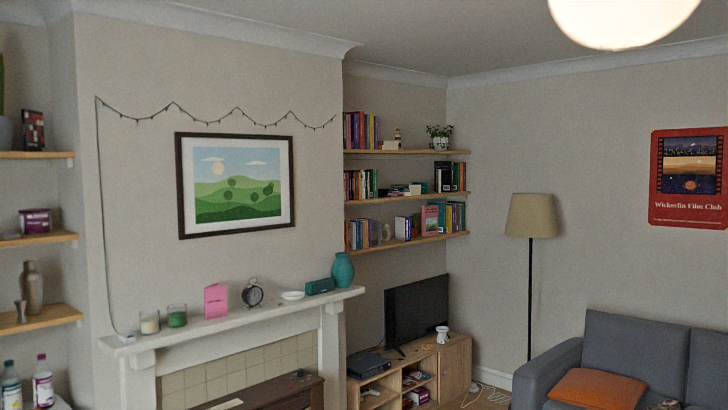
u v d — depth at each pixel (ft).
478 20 8.207
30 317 6.858
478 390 13.253
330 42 9.332
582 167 11.595
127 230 7.122
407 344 12.465
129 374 7.075
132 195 7.146
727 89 9.624
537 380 9.538
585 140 11.510
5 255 7.108
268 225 8.676
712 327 10.042
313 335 9.534
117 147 6.975
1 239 6.454
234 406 7.879
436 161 13.521
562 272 12.080
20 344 7.286
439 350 12.058
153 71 7.266
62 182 7.307
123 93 6.995
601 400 8.960
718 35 9.390
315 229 9.502
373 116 11.116
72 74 6.700
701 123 9.948
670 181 10.380
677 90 10.194
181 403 7.761
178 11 7.329
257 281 8.664
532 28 8.740
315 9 7.521
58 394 7.660
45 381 7.028
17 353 7.266
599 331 10.405
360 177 10.917
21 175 7.194
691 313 10.278
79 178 6.777
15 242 6.399
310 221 9.409
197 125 7.771
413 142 13.155
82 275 6.954
